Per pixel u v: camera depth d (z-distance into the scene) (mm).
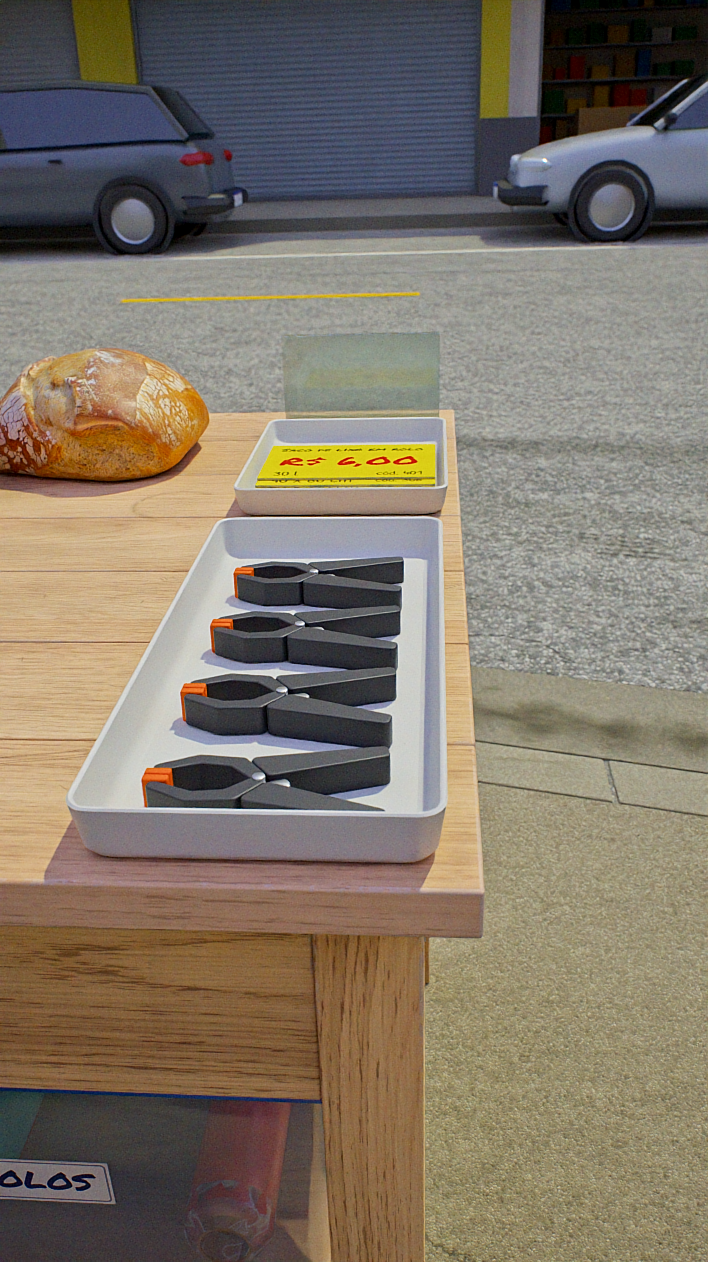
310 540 759
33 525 851
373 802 481
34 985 508
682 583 2562
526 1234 1081
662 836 1668
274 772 476
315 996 495
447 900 432
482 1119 1207
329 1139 532
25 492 930
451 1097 1235
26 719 568
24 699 588
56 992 509
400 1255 566
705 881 1567
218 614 673
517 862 1622
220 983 499
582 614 2421
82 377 930
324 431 1031
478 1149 1172
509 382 4578
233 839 441
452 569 739
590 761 1869
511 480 3336
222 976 497
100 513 872
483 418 4040
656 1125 1192
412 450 961
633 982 1389
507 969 1418
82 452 930
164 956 494
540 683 2132
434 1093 1241
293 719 527
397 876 439
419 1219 553
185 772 484
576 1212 1100
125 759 512
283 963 490
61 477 954
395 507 836
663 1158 1154
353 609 634
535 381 4579
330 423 1029
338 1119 526
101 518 861
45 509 886
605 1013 1343
